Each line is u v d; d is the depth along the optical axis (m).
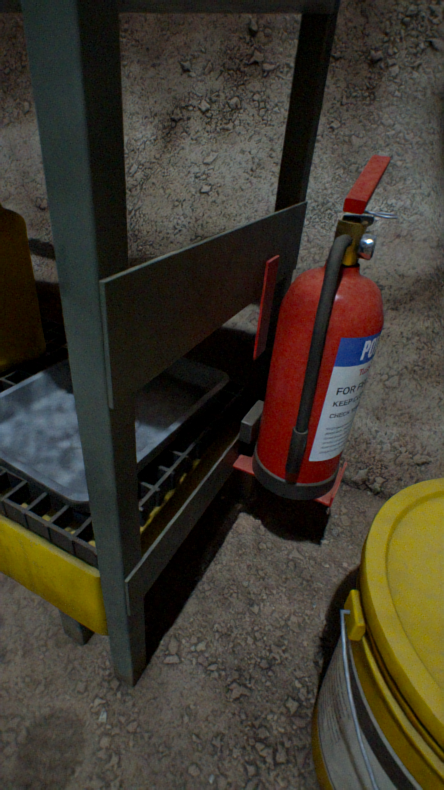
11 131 1.388
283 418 0.569
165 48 1.109
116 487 0.369
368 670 0.369
